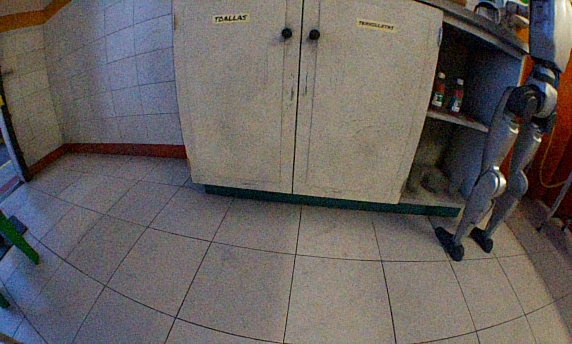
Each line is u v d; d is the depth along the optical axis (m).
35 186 0.921
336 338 0.493
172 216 0.869
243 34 0.568
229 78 0.652
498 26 0.386
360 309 0.569
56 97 1.116
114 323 0.427
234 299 0.585
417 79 0.576
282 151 0.785
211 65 0.630
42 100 1.009
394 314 0.545
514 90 0.392
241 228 0.847
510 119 0.438
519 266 0.614
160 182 1.086
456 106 0.660
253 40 0.577
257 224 0.872
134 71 1.017
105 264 0.595
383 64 0.572
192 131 0.773
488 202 0.558
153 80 1.051
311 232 0.849
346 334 0.503
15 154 0.810
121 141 1.314
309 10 0.512
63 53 0.894
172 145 1.289
